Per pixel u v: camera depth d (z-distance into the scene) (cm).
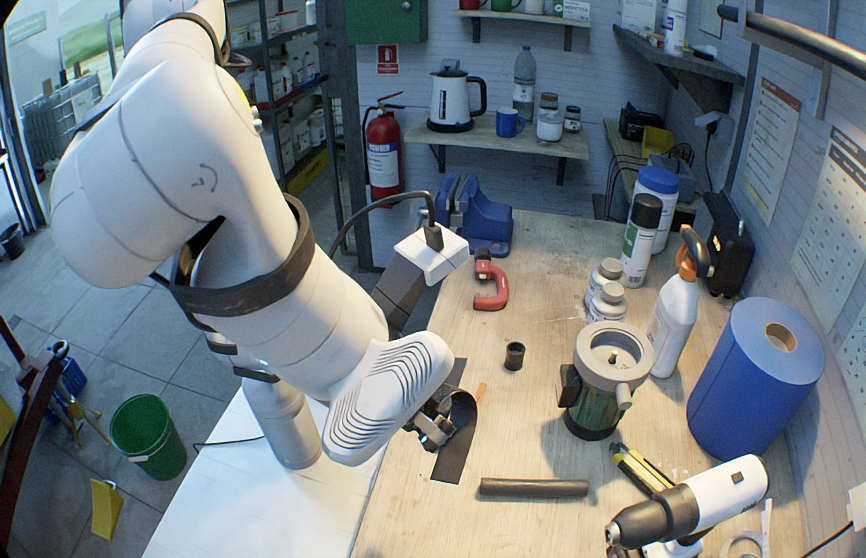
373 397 24.6
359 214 31.1
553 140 159.4
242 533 63.8
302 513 68.2
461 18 162.2
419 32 157.4
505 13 144.2
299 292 21.4
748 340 54.7
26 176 283.4
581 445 66.3
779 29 42.1
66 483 133.2
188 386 185.2
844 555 33.6
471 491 60.9
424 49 173.4
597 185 194.8
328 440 24.2
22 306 224.4
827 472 46.4
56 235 13.2
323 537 64.9
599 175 191.7
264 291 19.3
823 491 45.7
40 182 417.7
